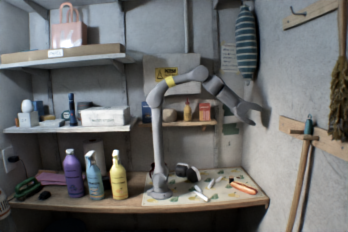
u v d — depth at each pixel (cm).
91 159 88.9
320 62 54.0
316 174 56.8
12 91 97.5
